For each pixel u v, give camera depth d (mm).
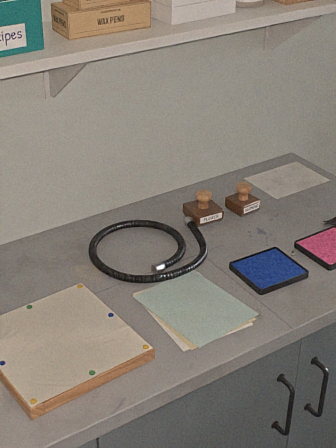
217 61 1703
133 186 1723
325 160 2090
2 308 1387
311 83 1917
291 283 1461
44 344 1263
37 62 1219
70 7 1315
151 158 1717
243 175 1865
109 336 1283
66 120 1539
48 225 1632
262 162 1929
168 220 1670
